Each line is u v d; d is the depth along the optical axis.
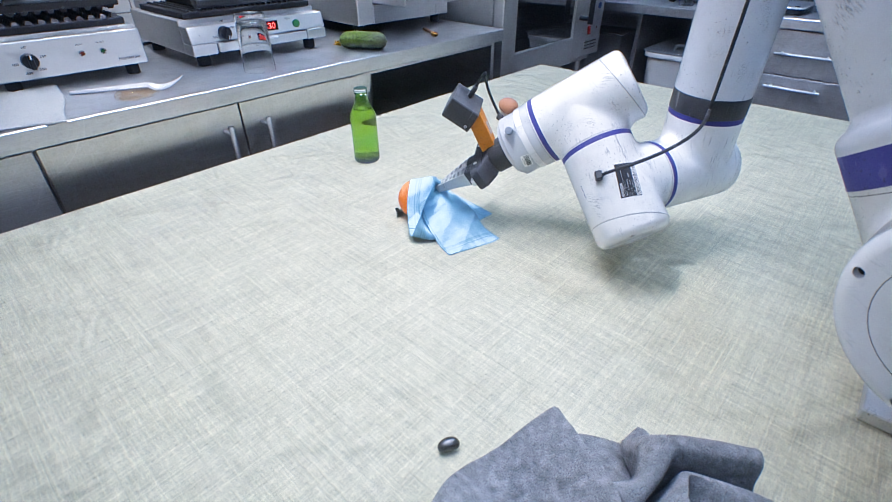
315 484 0.433
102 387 0.524
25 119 0.863
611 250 0.750
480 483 0.416
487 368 0.548
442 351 0.570
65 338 0.587
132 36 1.099
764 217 0.837
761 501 0.394
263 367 0.549
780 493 0.427
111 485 0.432
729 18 0.565
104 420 0.489
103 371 0.543
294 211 0.852
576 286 0.674
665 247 0.758
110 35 1.068
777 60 1.990
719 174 0.679
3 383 0.529
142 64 1.225
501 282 0.682
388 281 0.683
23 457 0.455
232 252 0.744
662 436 0.401
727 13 0.564
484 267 0.712
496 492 0.414
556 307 0.637
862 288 0.334
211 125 1.078
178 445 0.466
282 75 1.139
